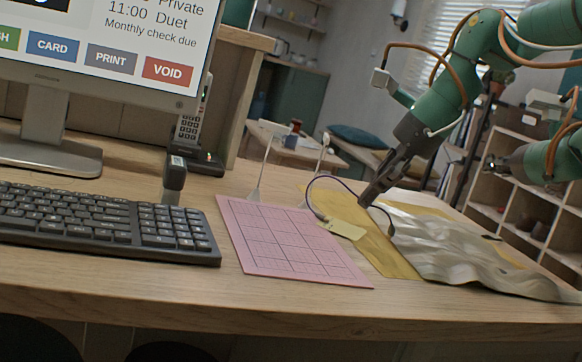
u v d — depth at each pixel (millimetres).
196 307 497
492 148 2563
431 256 791
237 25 1010
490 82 2740
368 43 4705
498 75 2672
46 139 796
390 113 4145
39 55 719
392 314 590
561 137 703
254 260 626
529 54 672
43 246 505
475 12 733
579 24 570
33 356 719
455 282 737
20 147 751
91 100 980
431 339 617
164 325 493
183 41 780
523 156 819
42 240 502
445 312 634
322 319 550
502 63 721
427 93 757
